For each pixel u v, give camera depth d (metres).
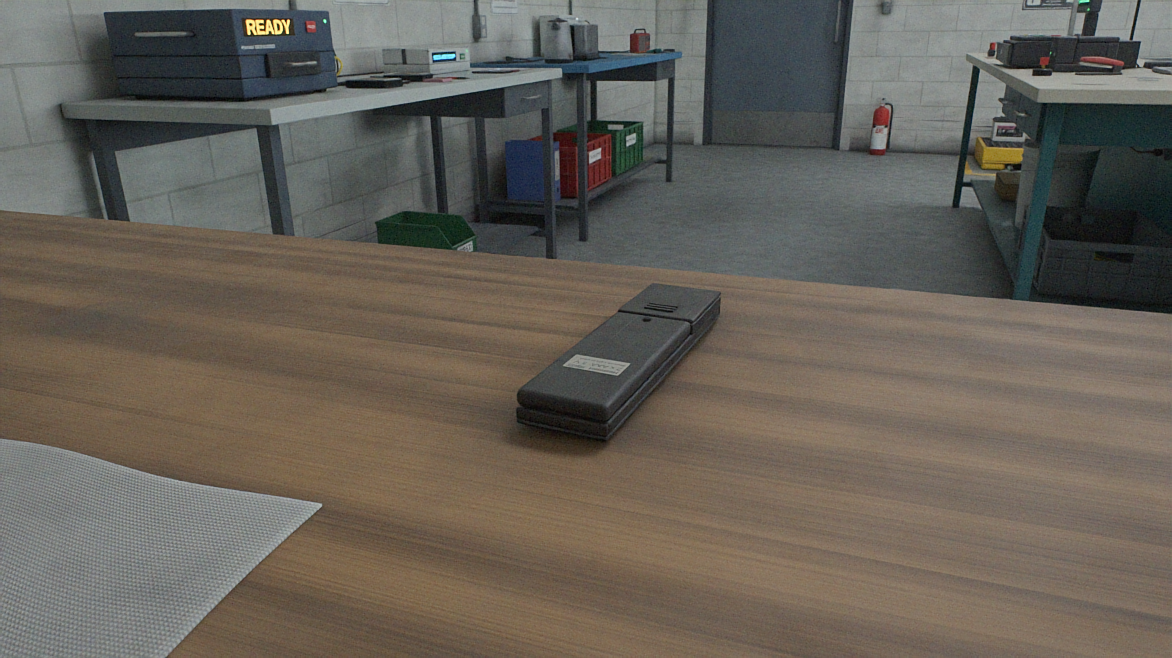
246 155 2.828
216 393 0.421
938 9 6.565
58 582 0.276
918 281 3.544
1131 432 0.369
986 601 0.263
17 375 0.446
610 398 0.363
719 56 7.348
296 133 3.054
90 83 2.249
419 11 3.743
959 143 6.842
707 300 0.489
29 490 0.332
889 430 0.374
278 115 1.964
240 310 0.545
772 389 0.417
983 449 0.356
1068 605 0.261
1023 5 6.355
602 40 6.097
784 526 0.303
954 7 6.522
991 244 4.113
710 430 0.376
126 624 0.256
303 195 3.130
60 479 0.339
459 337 0.492
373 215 3.578
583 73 3.967
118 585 0.274
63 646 0.247
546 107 3.561
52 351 0.479
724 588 0.271
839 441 0.364
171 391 0.424
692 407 0.399
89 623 0.257
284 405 0.406
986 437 0.366
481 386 0.425
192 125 2.521
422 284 0.595
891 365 0.444
